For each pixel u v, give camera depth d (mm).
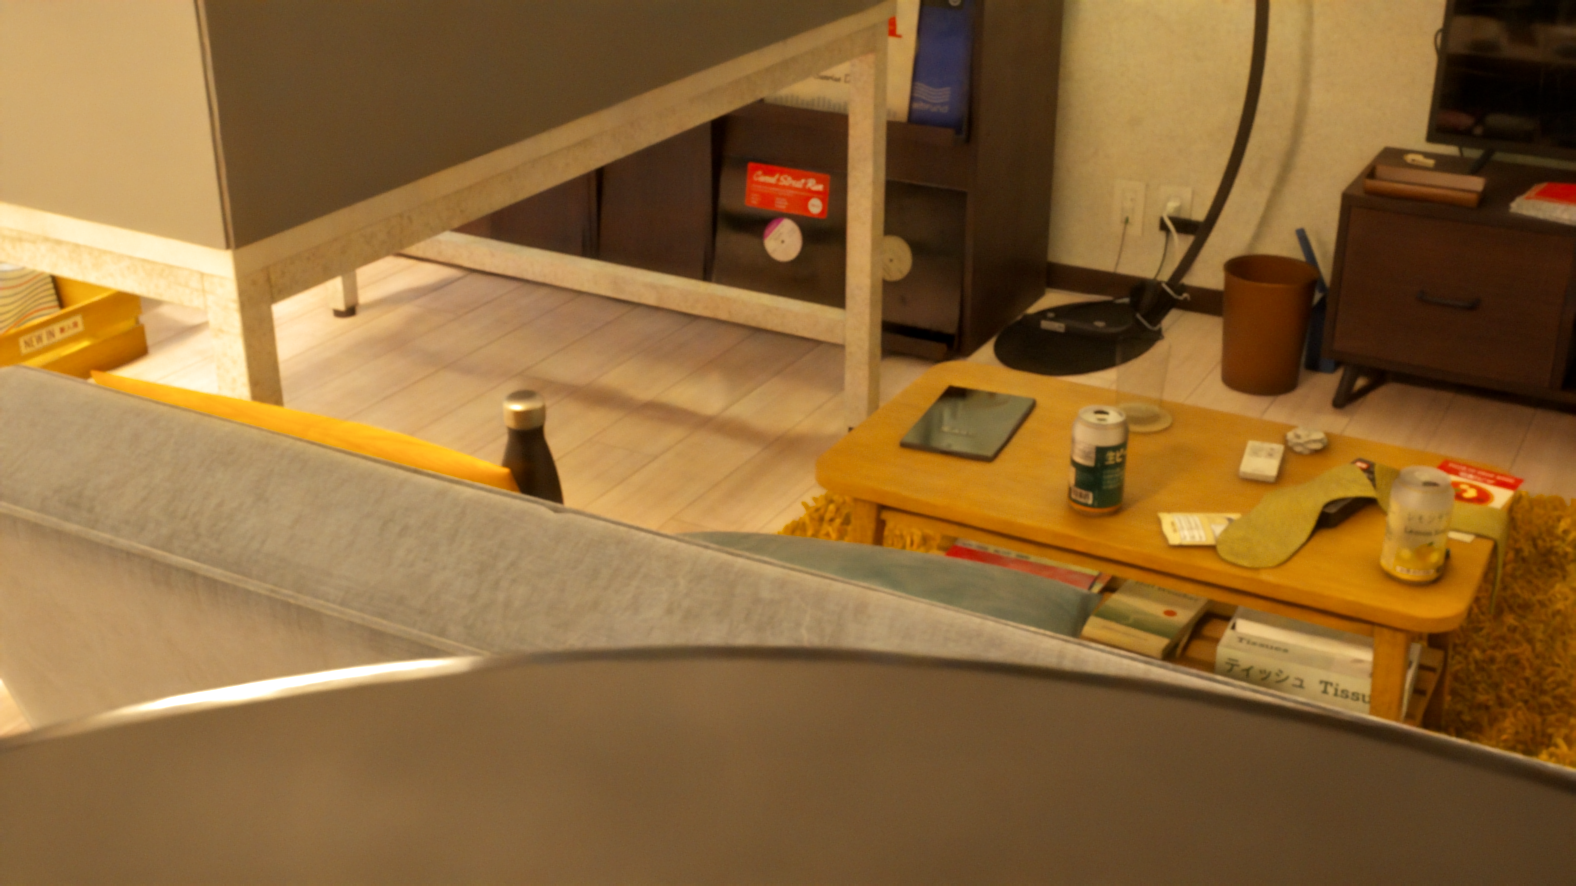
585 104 2349
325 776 227
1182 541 2152
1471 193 3221
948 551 2613
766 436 3371
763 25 2694
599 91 2369
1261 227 3824
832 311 3321
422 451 1428
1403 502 2033
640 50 2431
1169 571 2136
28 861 212
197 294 1940
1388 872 210
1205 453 2384
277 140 1892
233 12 1805
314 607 1246
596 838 216
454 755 231
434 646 1203
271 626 1277
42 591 1419
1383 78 3597
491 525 1269
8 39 1918
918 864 212
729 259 3899
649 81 2465
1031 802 222
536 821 219
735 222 3875
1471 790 225
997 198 3682
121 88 1860
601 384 3591
